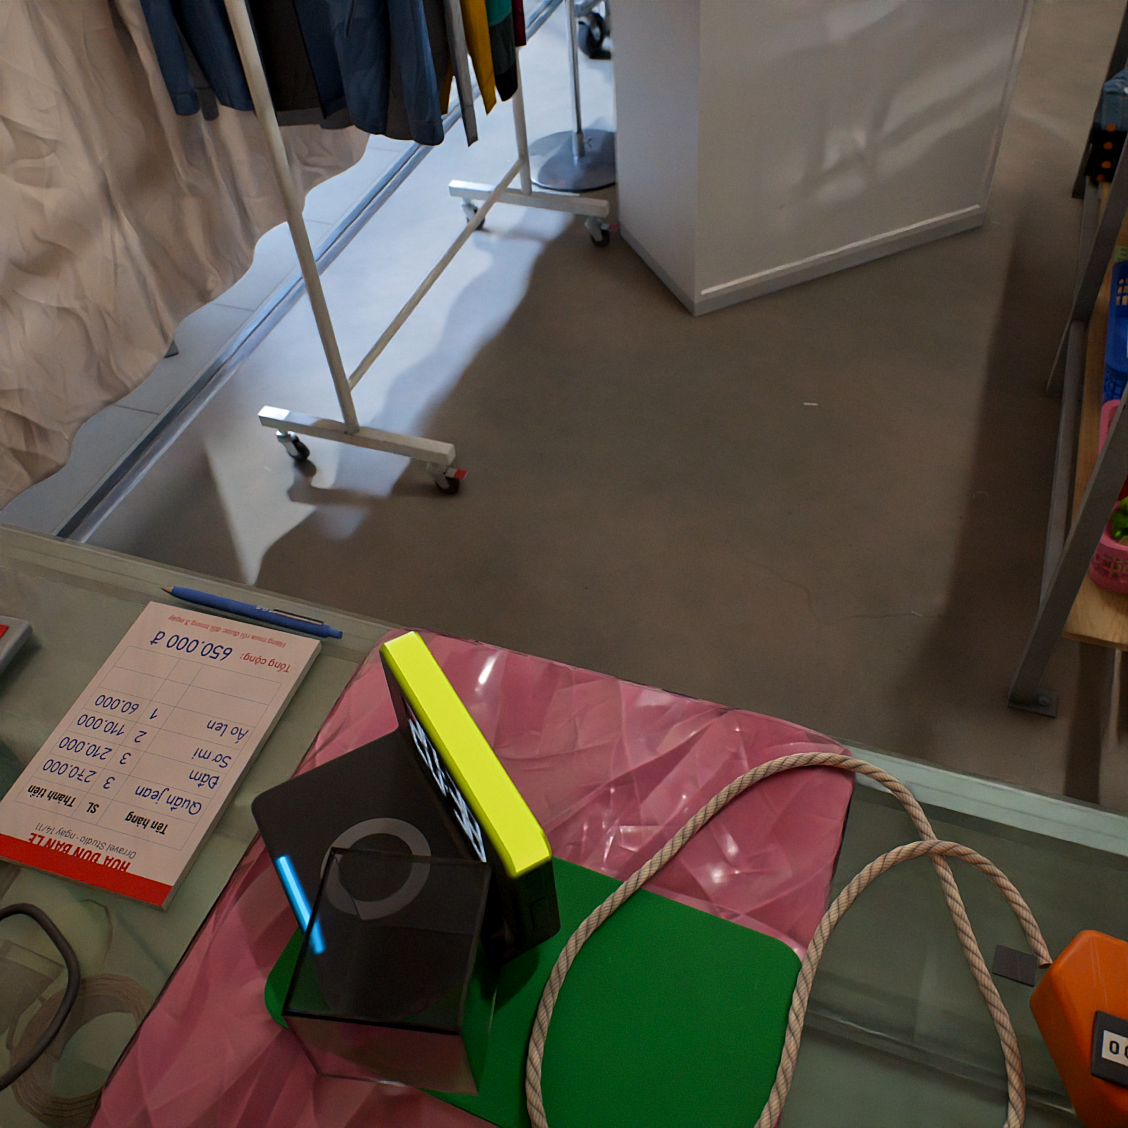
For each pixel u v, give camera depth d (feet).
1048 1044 1.716
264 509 7.188
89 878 2.011
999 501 6.842
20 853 2.055
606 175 9.745
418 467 7.374
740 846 2.002
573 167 9.833
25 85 5.341
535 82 11.183
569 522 6.942
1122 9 11.516
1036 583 6.382
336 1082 1.767
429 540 6.909
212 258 6.974
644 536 6.821
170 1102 1.762
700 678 6.071
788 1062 1.712
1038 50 10.992
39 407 5.837
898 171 8.249
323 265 9.094
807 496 6.971
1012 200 9.159
